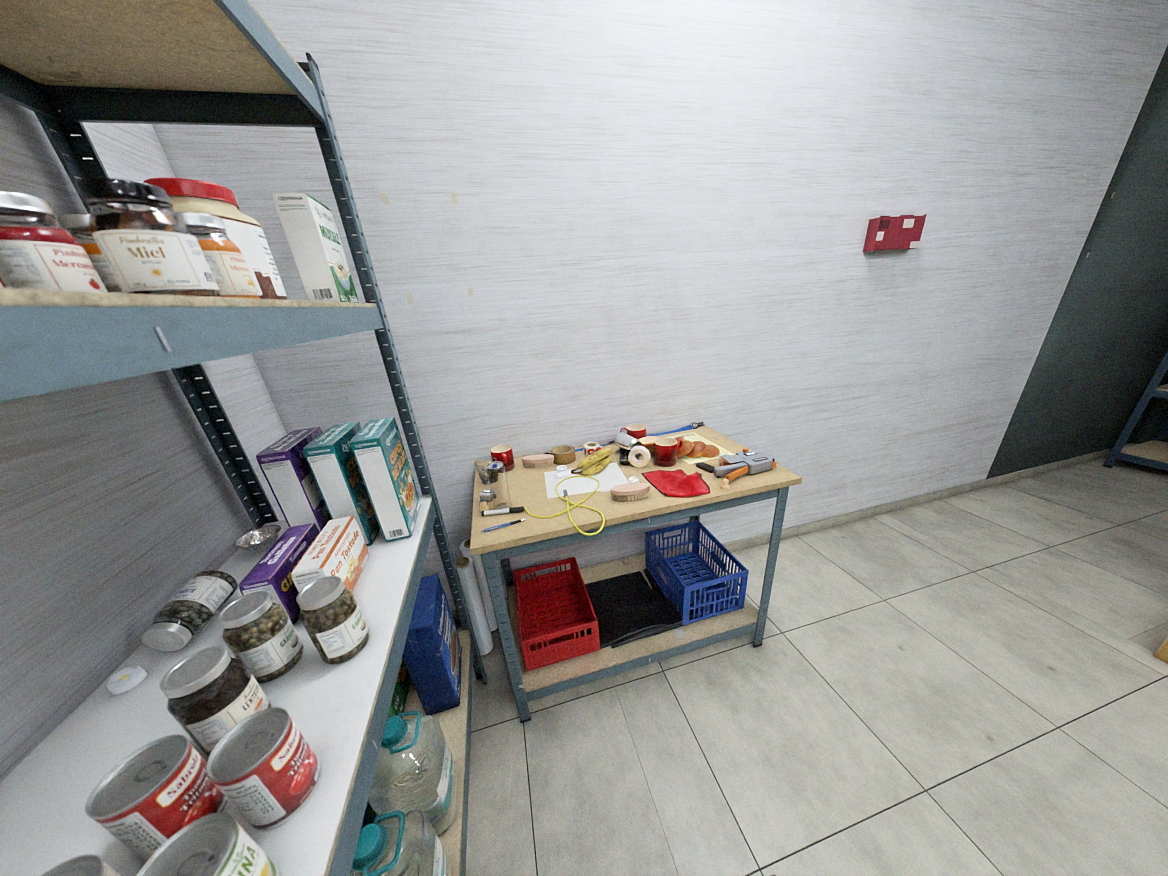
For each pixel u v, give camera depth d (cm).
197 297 35.1
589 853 103.4
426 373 137.2
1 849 42.6
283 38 97.3
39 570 59.6
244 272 49.3
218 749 41.3
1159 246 215.9
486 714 140.9
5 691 53.6
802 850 101.0
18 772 50.2
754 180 142.1
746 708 136.0
